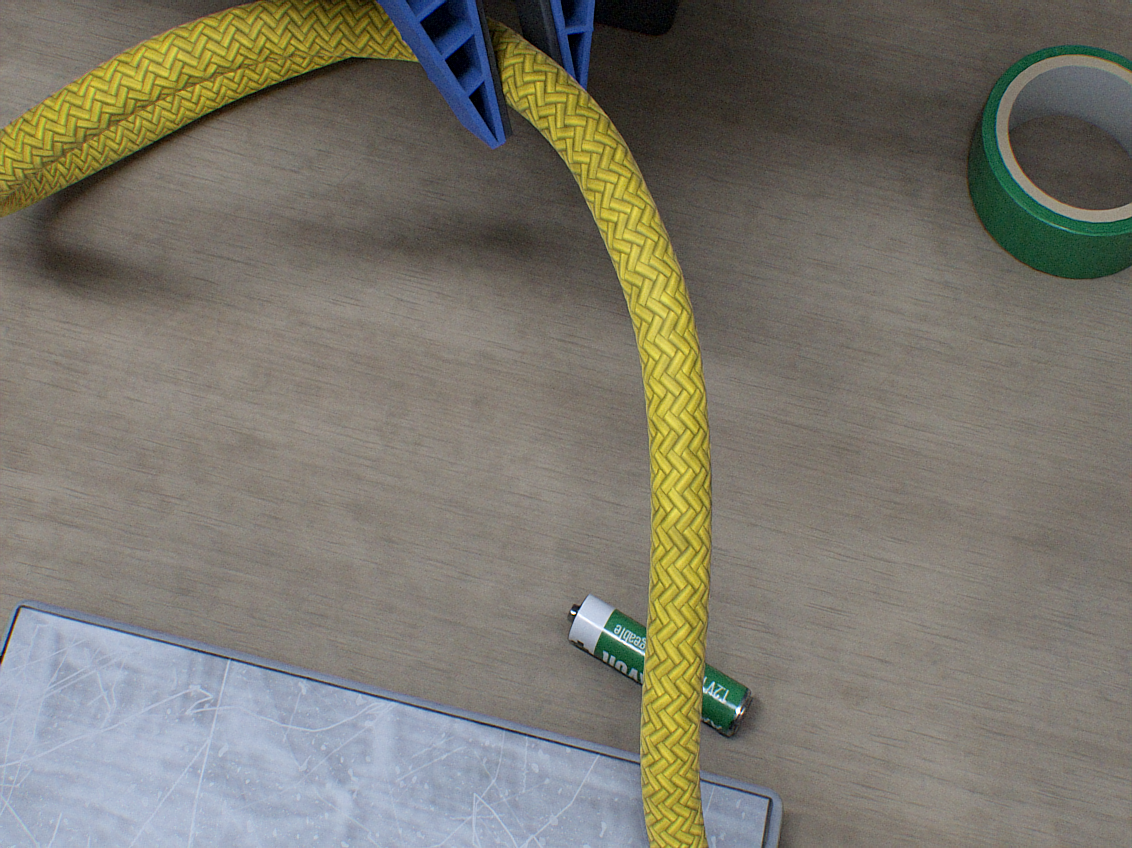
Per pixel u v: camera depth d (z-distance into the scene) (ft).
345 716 1.632
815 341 1.906
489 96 1.455
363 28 1.529
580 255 1.927
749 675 1.775
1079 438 1.883
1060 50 1.972
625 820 1.613
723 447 1.858
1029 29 2.057
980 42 2.048
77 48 1.981
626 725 1.751
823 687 1.775
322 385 1.858
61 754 1.607
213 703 1.630
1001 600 1.816
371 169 1.949
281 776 1.611
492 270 1.915
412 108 1.978
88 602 1.765
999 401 1.893
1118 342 1.925
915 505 1.847
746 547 1.821
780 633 1.792
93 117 1.574
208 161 1.942
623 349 1.891
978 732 1.768
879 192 1.973
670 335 1.375
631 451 1.851
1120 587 1.828
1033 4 2.069
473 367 1.874
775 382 1.887
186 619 1.765
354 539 1.802
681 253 1.934
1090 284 1.947
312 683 1.641
